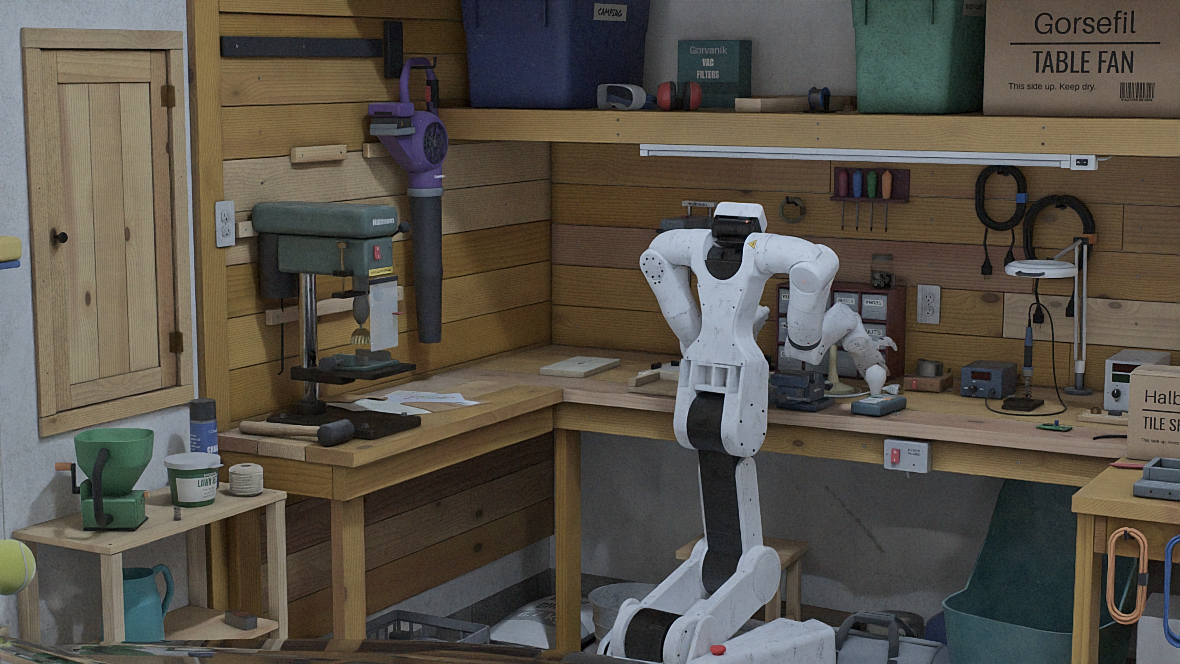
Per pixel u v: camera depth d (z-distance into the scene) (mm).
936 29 4762
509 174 5851
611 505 6145
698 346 4776
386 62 5213
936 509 5582
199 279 4608
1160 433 4332
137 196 4425
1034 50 4606
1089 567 4036
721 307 4733
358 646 2921
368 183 5197
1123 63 4507
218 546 4726
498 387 5341
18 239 3967
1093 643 4094
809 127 4856
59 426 4228
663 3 5814
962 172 5389
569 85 5303
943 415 4919
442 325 5577
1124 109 4520
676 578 4827
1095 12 4523
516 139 5303
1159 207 5125
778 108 5000
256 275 4799
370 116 5182
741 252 4730
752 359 4710
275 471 4592
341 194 5091
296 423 4694
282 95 4837
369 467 4572
